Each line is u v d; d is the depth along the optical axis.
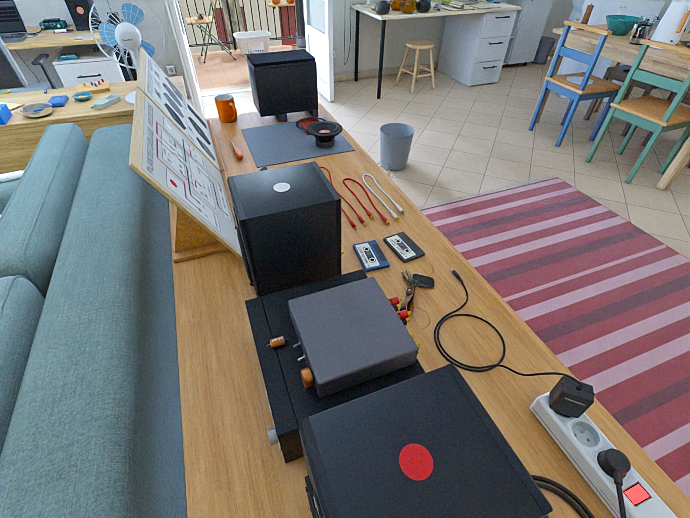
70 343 0.679
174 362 0.977
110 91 1.866
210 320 0.781
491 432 0.365
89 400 0.598
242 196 0.678
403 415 0.377
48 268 0.876
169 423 0.796
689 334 1.654
